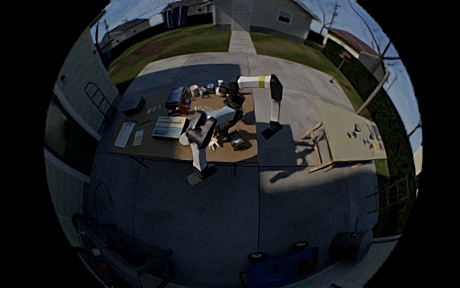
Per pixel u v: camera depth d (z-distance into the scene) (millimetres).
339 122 1051
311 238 1148
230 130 938
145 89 2272
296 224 1263
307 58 3509
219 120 517
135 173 1452
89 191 1123
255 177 1534
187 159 833
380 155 901
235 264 1032
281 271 797
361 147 929
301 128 1896
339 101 2438
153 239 1078
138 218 1174
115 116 1922
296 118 1982
